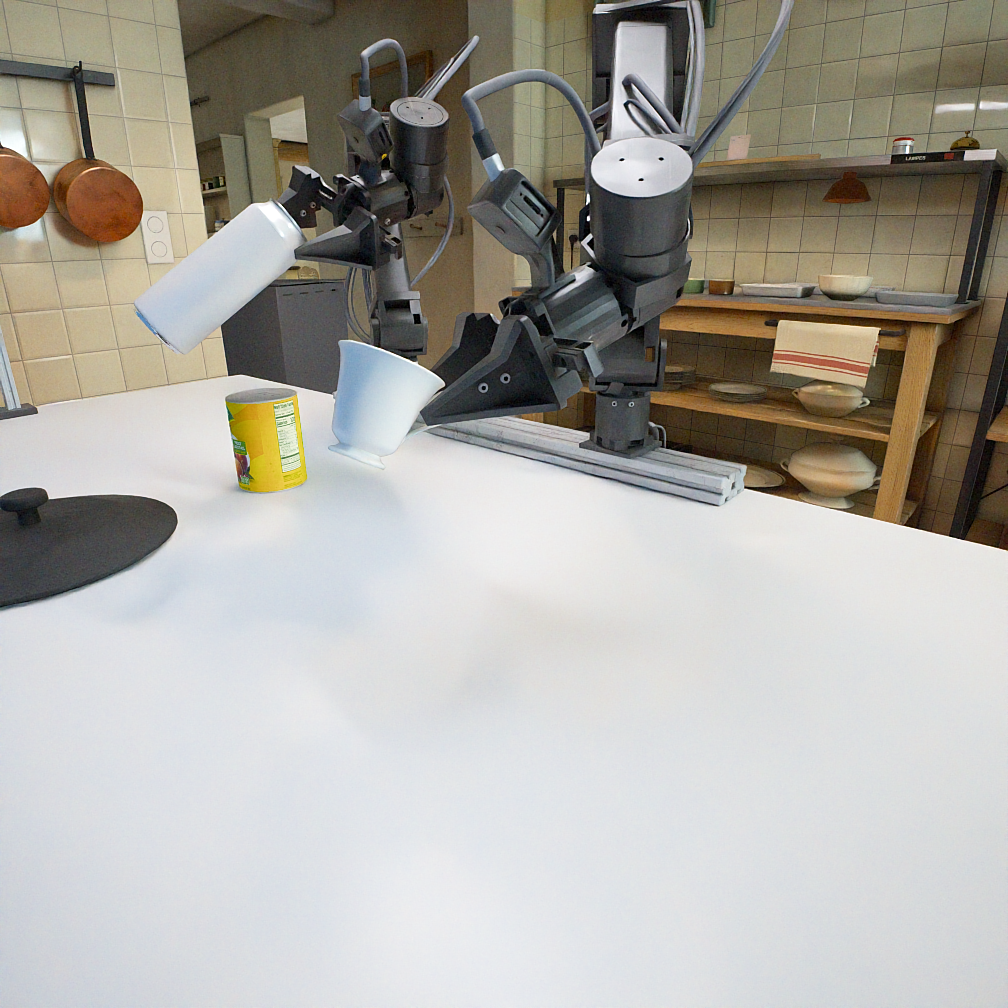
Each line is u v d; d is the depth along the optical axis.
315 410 1.076
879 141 2.171
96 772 0.319
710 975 0.226
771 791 0.307
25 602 0.480
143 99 1.806
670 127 0.473
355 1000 0.219
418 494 0.696
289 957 0.233
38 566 0.497
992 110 1.938
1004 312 1.703
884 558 0.542
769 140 2.409
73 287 1.798
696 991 0.220
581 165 2.973
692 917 0.247
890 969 0.225
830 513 0.637
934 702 0.365
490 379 0.398
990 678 0.384
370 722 0.357
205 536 0.595
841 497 2.230
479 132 0.376
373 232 0.638
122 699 0.373
